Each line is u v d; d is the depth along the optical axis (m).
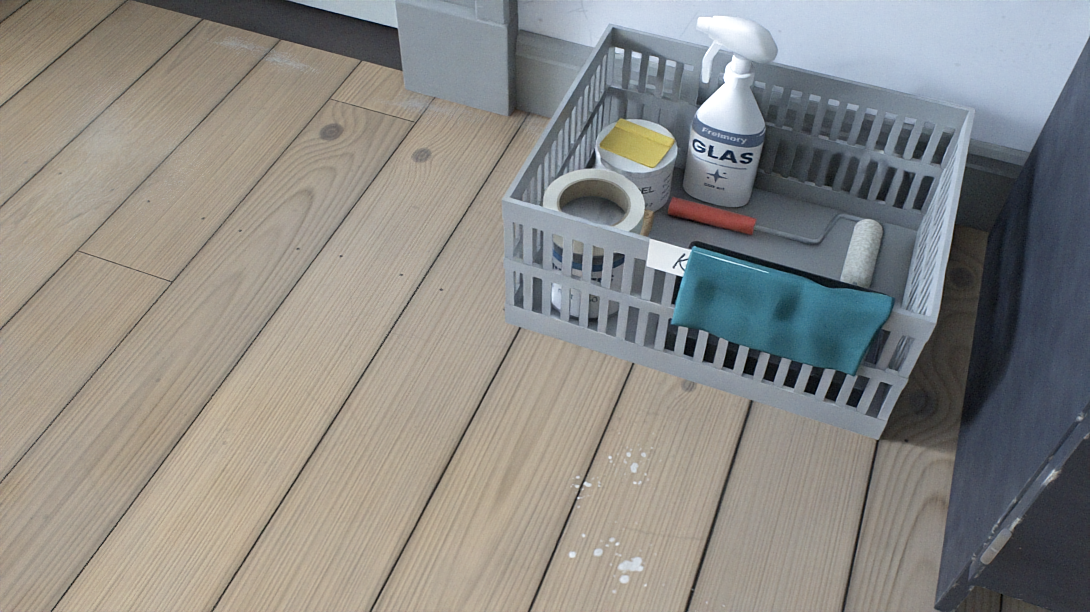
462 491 1.033
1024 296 0.980
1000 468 0.871
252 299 1.197
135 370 1.127
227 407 1.096
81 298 1.194
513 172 1.349
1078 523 0.758
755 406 1.107
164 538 0.994
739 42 1.124
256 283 1.214
